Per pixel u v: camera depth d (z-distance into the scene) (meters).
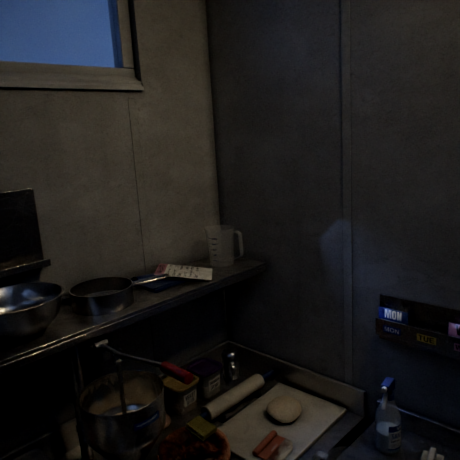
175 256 1.883
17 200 1.407
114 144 1.631
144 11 1.664
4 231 1.389
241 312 2.062
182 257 1.911
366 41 1.433
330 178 1.614
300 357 1.869
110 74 1.626
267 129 1.766
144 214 1.750
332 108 1.557
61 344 1.269
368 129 1.483
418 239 1.437
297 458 1.488
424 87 1.339
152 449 1.588
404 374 1.559
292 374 1.896
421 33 1.317
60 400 1.581
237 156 1.900
